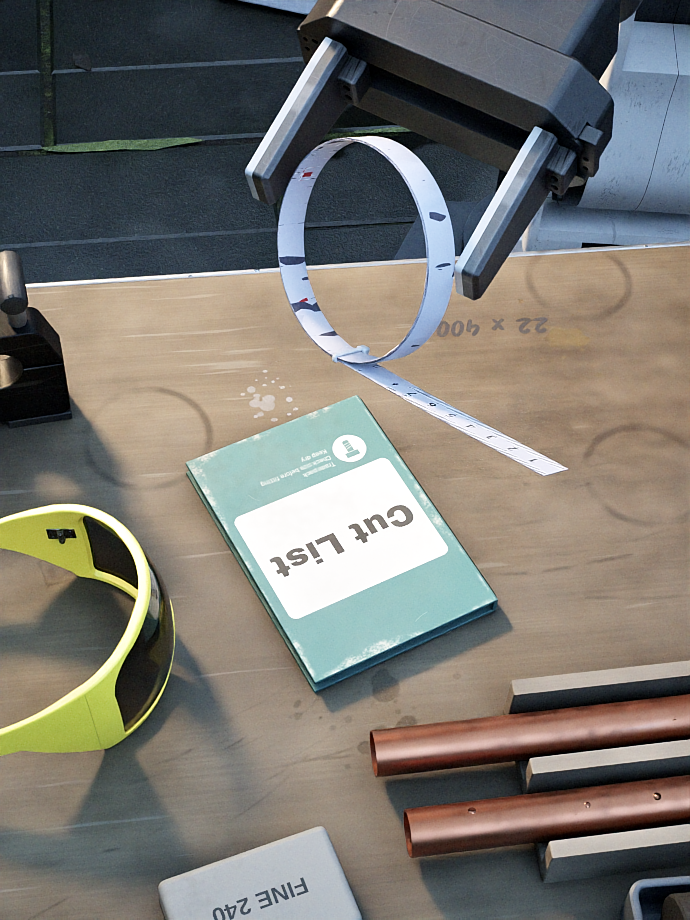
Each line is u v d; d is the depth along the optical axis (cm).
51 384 84.5
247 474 84.2
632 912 69.2
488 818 71.2
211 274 94.2
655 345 92.3
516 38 56.0
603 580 82.5
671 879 70.0
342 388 89.4
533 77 55.3
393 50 56.9
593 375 90.7
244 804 74.2
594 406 89.4
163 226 207.4
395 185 213.8
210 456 84.8
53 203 209.1
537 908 71.8
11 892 71.2
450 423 55.0
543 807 71.6
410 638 78.7
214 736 76.2
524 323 92.8
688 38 119.9
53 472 85.1
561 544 83.7
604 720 74.3
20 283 78.4
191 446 86.5
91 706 71.4
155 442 86.6
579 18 56.3
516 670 79.1
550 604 81.5
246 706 77.3
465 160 217.3
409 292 94.0
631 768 73.6
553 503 85.3
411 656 79.3
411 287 94.2
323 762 75.7
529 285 94.7
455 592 80.4
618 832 73.3
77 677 77.8
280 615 79.1
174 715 76.8
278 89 224.5
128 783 74.6
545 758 73.0
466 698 78.0
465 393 89.5
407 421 88.2
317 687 77.8
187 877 69.5
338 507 83.2
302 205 60.1
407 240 184.0
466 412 88.7
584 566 82.9
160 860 72.4
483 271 55.2
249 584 81.4
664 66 118.0
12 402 84.9
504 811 71.4
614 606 81.6
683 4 119.1
